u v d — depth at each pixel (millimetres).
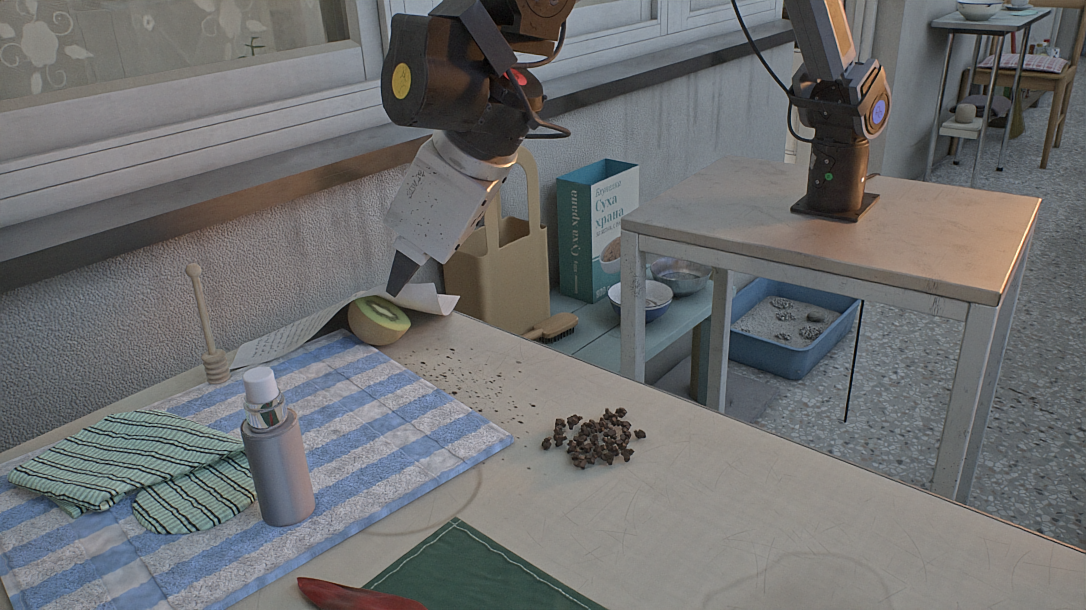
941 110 3663
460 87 529
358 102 1254
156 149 1032
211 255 1078
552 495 550
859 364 2199
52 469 569
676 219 948
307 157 1152
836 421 1963
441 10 544
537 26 548
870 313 2467
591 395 662
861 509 524
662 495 545
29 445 628
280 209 1142
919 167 3616
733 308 2363
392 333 730
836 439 1897
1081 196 3336
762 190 1031
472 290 1367
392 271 690
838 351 2267
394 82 538
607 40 1699
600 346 1442
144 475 560
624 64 1722
